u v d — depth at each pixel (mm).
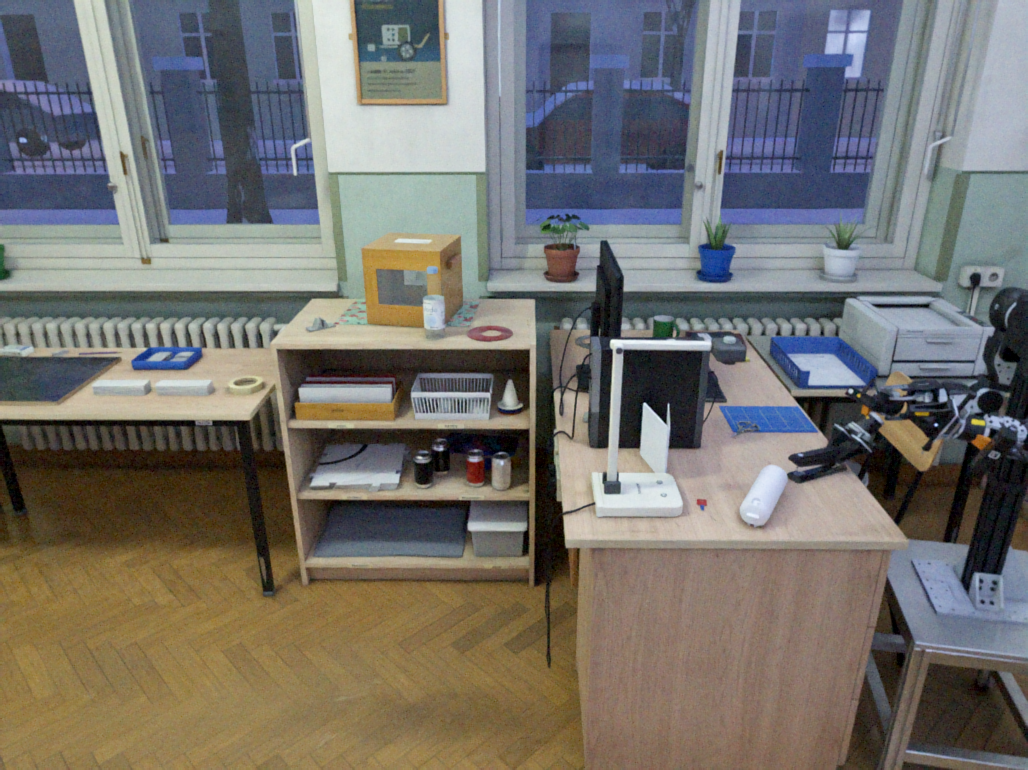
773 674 1803
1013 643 1736
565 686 2245
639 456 2004
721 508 1764
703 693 1829
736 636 1761
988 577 1842
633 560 1685
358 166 2861
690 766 1922
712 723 1865
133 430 3314
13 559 2844
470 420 2472
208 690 2236
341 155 2847
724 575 1696
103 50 2906
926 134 2973
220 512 3143
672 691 1828
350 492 2573
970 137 2786
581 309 3208
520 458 2795
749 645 1771
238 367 2705
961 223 2906
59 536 2984
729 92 2926
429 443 2911
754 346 2901
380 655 2368
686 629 1756
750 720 1859
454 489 2589
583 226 2933
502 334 2404
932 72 2887
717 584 1706
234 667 2322
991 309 1807
